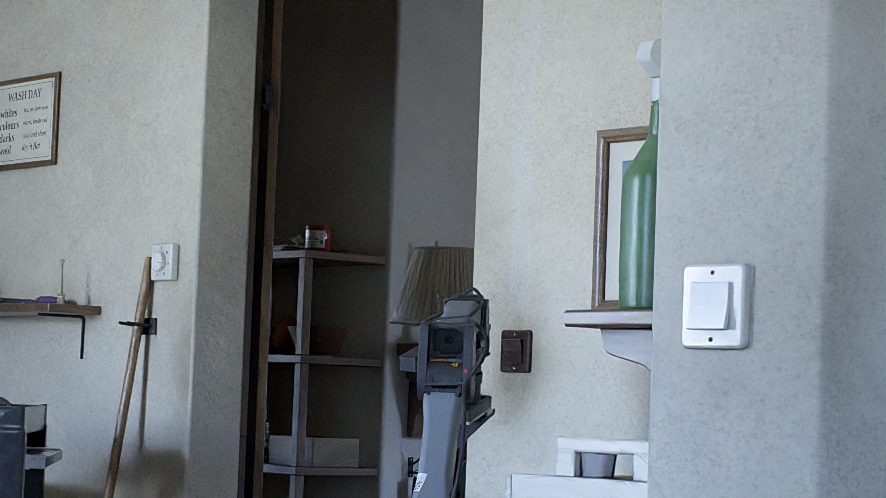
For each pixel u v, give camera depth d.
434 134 8.019
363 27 8.077
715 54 2.205
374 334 7.899
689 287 2.197
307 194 8.266
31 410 4.471
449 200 8.055
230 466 5.224
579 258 4.186
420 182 7.971
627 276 2.346
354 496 7.920
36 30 5.829
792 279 2.107
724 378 2.165
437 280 7.149
